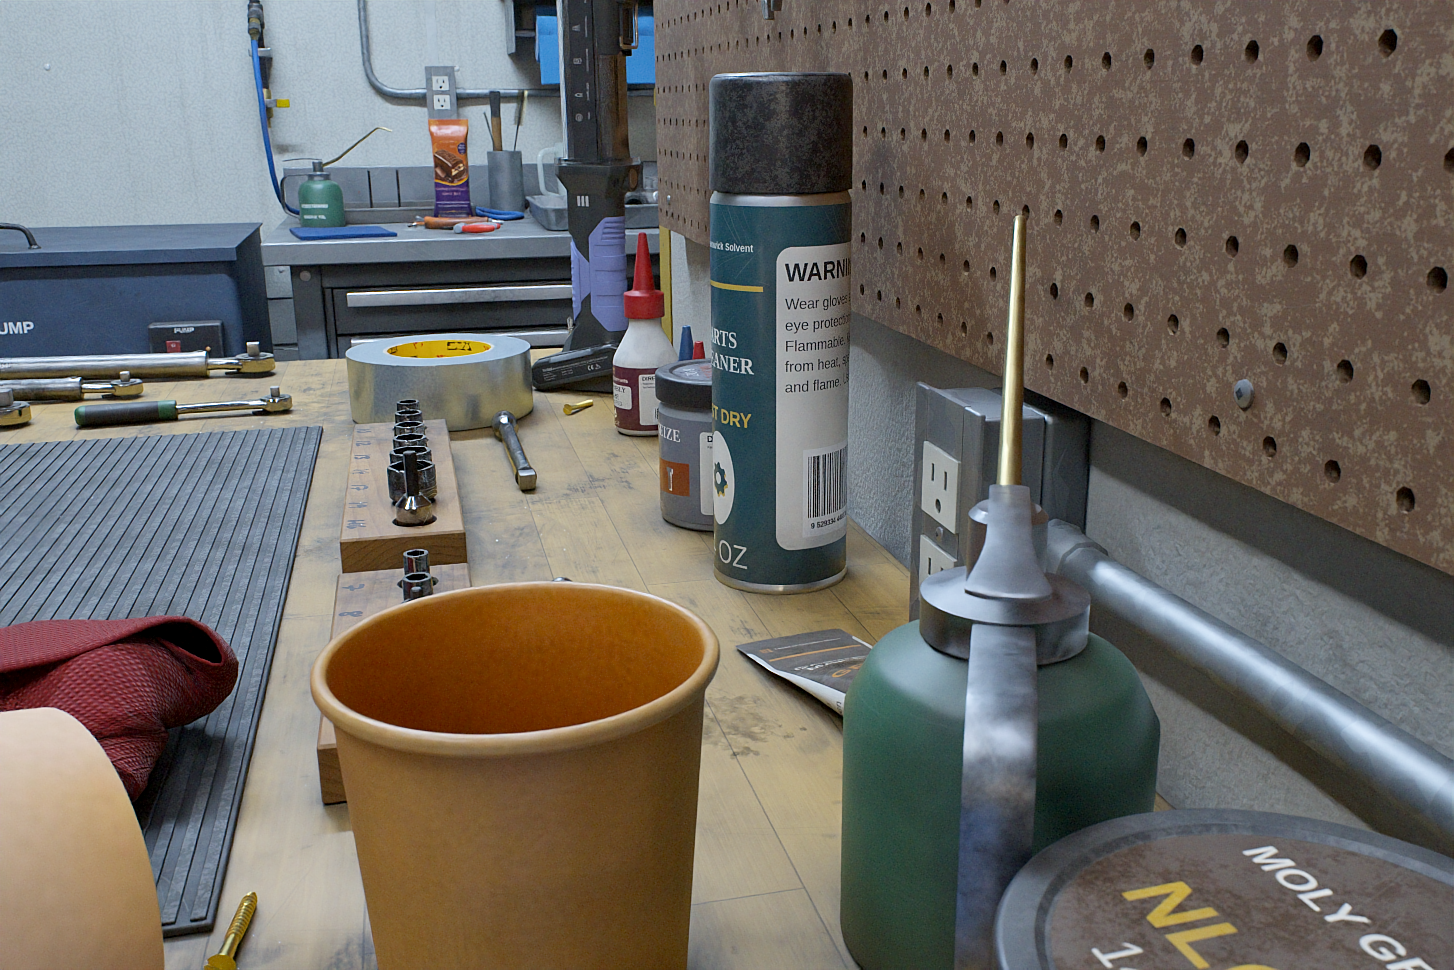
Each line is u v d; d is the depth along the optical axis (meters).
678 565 0.665
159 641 0.456
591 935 0.303
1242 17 0.354
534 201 2.558
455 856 0.291
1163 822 0.285
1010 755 0.276
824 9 0.688
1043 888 0.262
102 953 0.270
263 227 2.873
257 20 2.667
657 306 0.907
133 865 0.279
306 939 0.369
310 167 2.830
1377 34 0.306
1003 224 0.502
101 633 0.451
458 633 0.363
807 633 0.572
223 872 0.397
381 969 0.324
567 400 1.039
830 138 0.573
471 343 1.022
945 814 0.319
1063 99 0.451
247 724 0.488
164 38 2.730
